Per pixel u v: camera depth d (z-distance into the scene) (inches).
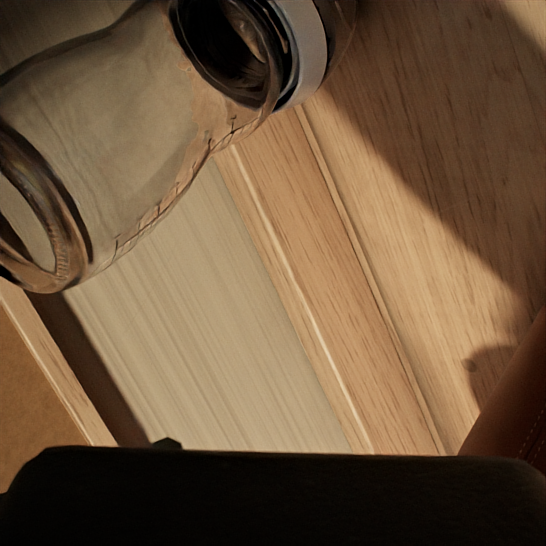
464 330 19.97
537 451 13.21
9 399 15.06
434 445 22.71
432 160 17.80
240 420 19.33
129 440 17.44
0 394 14.95
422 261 19.49
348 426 21.07
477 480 2.26
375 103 17.77
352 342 20.47
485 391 20.70
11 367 15.07
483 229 18.07
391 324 21.17
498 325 19.31
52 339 15.43
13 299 14.91
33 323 15.17
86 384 16.75
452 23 15.80
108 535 1.99
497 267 18.42
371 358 20.93
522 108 16.00
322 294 19.75
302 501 2.15
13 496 2.17
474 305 19.38
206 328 18.61
